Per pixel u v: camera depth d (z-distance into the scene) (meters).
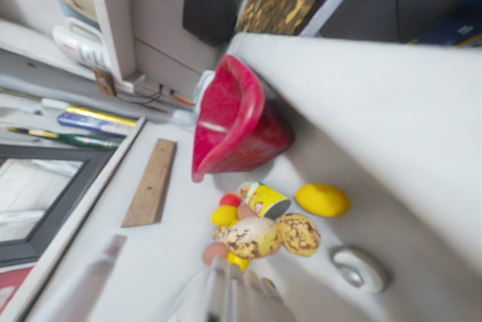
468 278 0.082
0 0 0.275
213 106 0.406
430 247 0.100
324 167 0.193
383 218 0.130
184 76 0.467
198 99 0.460
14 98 0.423
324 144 0.192
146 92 0.504
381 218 0.132
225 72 0.304
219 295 0.077
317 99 0.075
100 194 0.301
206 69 0.456
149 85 0.480
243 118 0.121
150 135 0.499
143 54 0.393
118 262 0.243
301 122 0.236
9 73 0.347
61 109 0.403
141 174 0.379
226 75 0.313
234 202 0.336
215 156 0.159
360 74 0.059
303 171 0.224
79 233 0.242
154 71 0.440
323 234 0.177
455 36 0.311
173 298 0.237
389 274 0.121
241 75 0.152
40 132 0.330
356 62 0.062
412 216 0.101
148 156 0.432
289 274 0.200
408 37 0.448
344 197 0.131
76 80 0.402
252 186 0.252
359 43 0.068
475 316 0.082
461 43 0.310
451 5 0.384
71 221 0.238
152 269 0.253
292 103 0.099
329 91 0.069
